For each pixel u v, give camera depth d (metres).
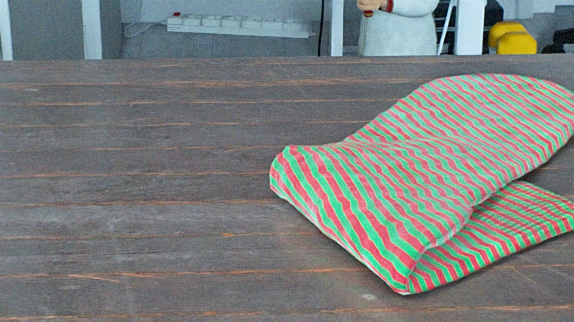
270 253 0.476
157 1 3.576
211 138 0.589
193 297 0.443
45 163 0.560
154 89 0.655
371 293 0.446
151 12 3.588
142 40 3.431
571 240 0.486
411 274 0.446
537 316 0.430
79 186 0.536
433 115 0.600
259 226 0.498
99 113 0.621
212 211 0.512
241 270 0.462
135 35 3.469
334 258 0.472
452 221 0.452
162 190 0.532
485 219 0.490
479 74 0.659
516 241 0.474
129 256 0.473
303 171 0.499
